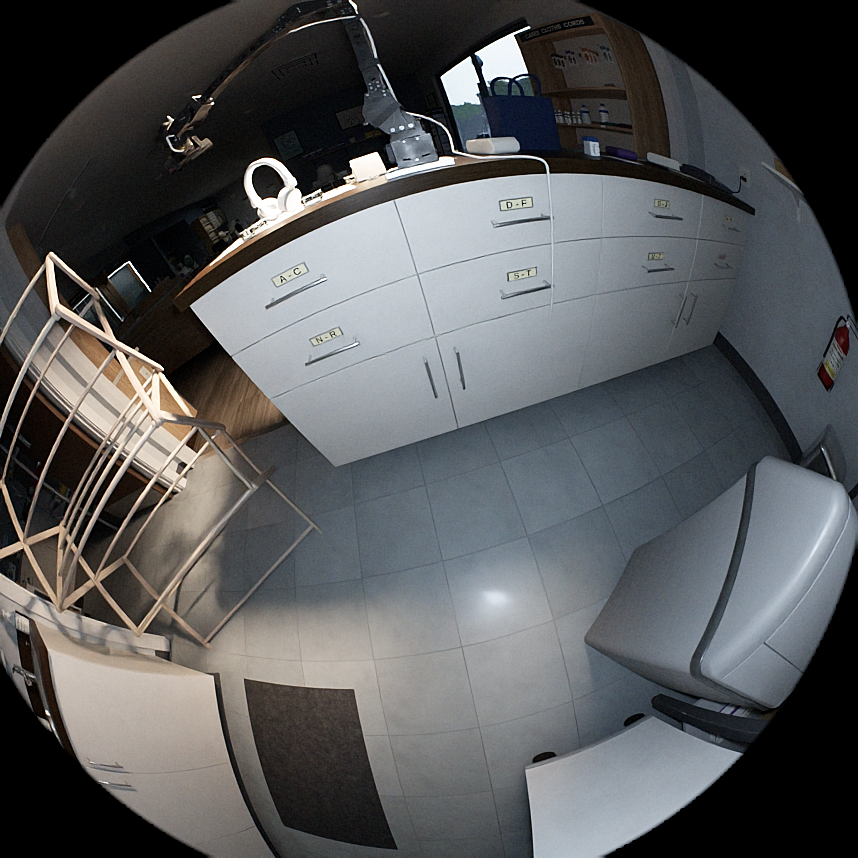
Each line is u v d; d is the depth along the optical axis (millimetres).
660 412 930
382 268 557
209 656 868
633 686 456
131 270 3537
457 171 382
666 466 812
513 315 705
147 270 4642
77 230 1174
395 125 344
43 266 176
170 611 863
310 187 3939
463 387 850
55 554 1285
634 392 1024
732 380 829
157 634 969
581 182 399
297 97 2045
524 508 935
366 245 509
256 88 1215
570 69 505
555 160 349
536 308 694
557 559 803
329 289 574
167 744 295
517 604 765
